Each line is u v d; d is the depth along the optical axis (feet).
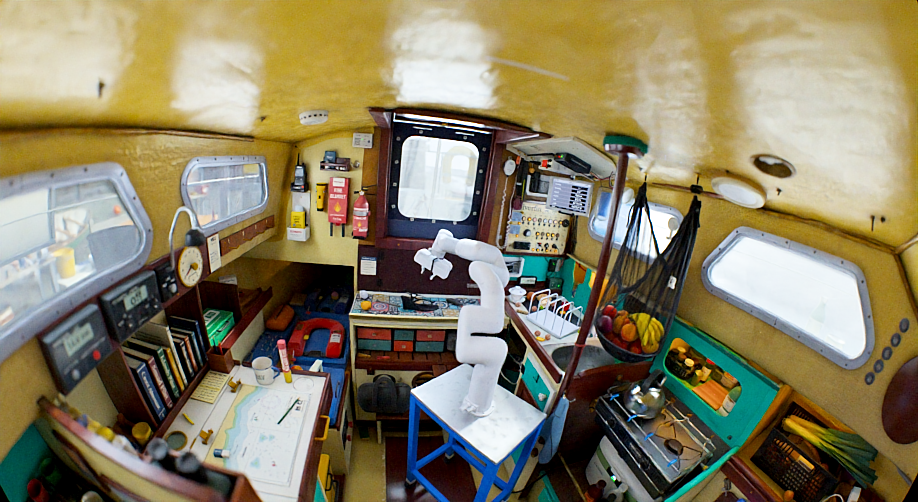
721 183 2.118
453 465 4.685
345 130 4.884
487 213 5.731
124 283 1.362
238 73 1.318
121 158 1.200
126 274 1.417
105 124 0.925
